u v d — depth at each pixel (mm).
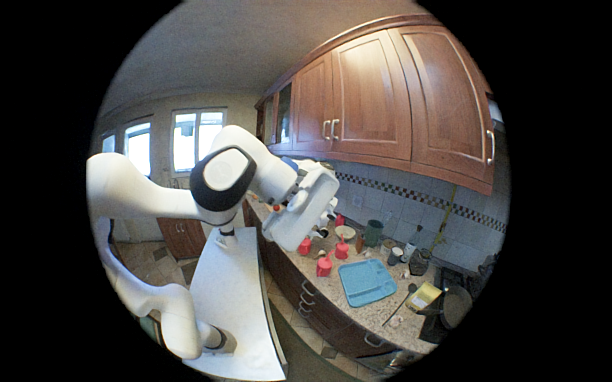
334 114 595
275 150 1243
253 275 599
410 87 246
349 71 448
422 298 148
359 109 471
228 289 452
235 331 218
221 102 1429
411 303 180
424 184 461
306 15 311
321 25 409
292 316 733
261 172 206
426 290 156
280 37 571
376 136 438
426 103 220
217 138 179
